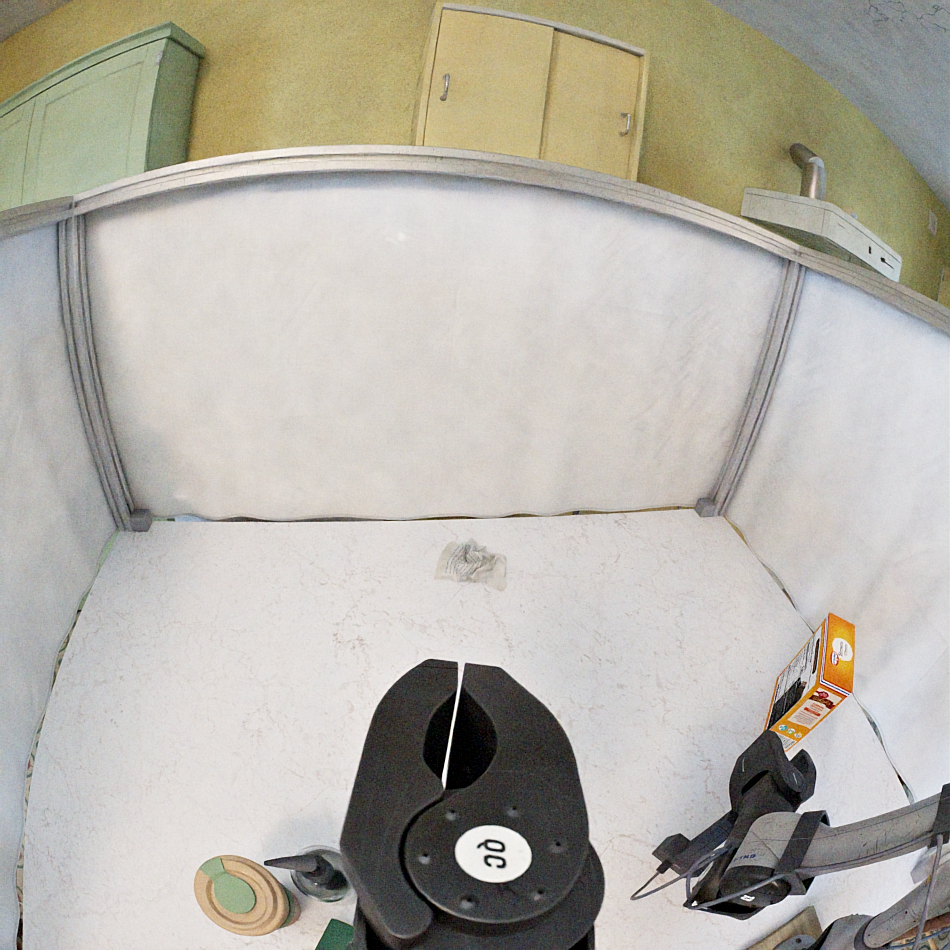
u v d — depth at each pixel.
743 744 0.549
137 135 0.657
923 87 0.449
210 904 0.215
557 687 0.649
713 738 0.564
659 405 0.910
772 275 0.774
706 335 0.844
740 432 0.965
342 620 0.714
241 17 0.684
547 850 0.084
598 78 0.859
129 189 0.455
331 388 0.780
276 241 0.613
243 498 0.866
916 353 0.492
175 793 0.399
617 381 0.874
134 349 0.642
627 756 0.547
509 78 0.828
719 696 0.632
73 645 0.527
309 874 0.270
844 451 0.703
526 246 0.692
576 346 0.809
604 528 0.994
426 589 0.797
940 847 0.067
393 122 1.054
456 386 0.819
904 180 1.262
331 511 0.921
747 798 0.346
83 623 0.572
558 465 0.944
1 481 0.395
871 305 0.583
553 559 0.896
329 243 0.639
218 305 0.647
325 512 0.918
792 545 0.852
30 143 0.486
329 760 0.506
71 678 0.476
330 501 0.908
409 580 0.810
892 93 0.671
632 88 0.882
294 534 0.869
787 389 0.851
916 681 0.460
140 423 0.718
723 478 1.036
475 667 0.175
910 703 0.457
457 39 0.741
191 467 0.797
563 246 0.708
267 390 0.742
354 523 0.921
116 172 0.698
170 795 0.393
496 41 0.757
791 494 0.846
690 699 0.630
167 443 0.764
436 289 0.712
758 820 0.235
